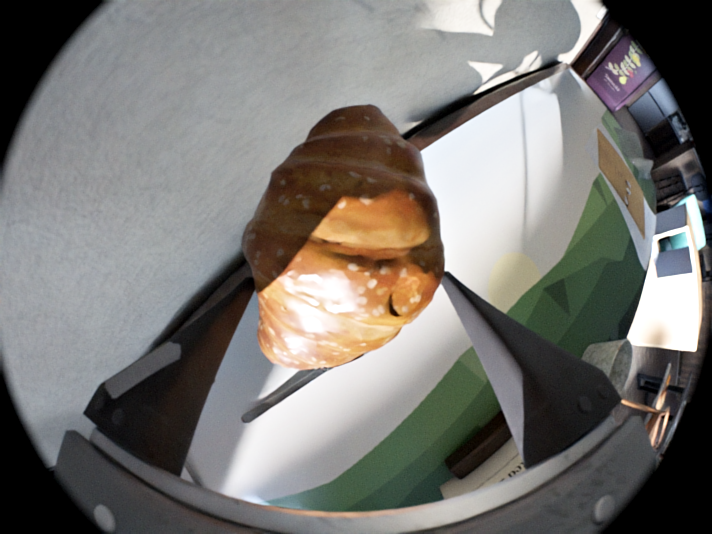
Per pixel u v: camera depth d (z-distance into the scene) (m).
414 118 0.225
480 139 0.218
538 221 0.203
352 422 0.190
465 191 0.211
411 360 0.195
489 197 0.209
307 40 0.077
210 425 0.194
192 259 0.171
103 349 0.131
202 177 0.115
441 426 0.184
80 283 0.076
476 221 0.207
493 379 0.053
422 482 0.175
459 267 0.203
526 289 0.196
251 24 0.052
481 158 0.215
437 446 0.181
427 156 0.218
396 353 0.197
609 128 0.216
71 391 0.096
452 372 0.191
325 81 0.113
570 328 0.186
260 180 0.160
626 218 0.193
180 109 0.068
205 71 0.061
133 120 0.052
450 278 0.089
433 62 0.143
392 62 0.124
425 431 0.185
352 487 0.179
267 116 0.112
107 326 0.122
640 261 0.180
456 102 0.243
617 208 0.197
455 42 0.124
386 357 0.197
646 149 1.080
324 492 0.179
